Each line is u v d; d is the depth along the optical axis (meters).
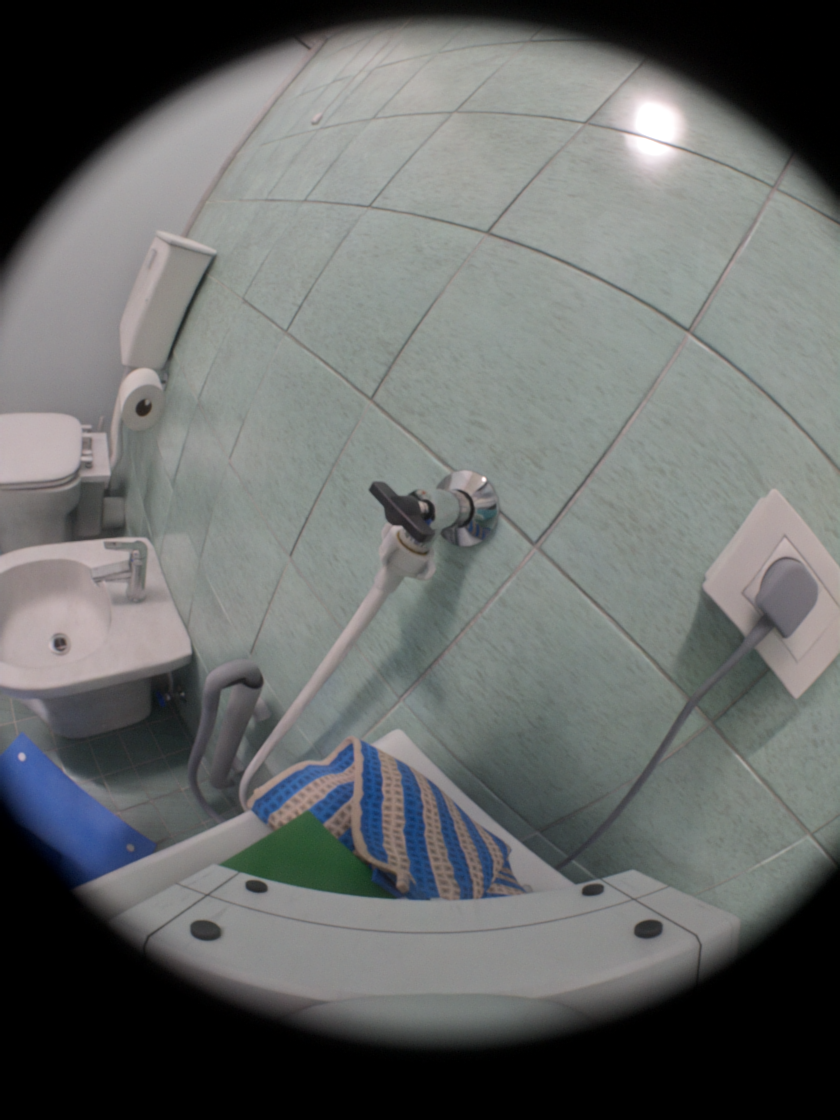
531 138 0.239
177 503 0.647
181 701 0.793
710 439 0.215
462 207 0.293
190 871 0.110
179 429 0.640
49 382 0.721
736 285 0.181
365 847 0.132
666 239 0.203
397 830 0.158
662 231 0.203
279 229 0.460
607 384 0.251
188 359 0.629
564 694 0.283
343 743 0.237
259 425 0.466
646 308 0.226
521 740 0.304
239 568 0.511
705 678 0.223
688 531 0.230
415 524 0.237
